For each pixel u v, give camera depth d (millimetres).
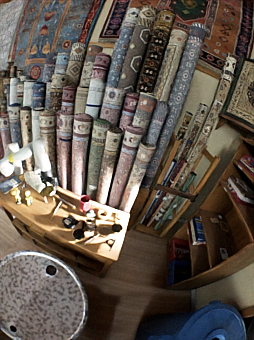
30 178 881
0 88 1115
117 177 965
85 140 863
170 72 808
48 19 829
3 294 270
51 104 933
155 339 384
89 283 1061
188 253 1504
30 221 722
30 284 410
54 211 849
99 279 1135
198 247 1115
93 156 922
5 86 1113
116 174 964
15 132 956
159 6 683
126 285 1137
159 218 1990
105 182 972
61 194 1008
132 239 1732
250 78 776
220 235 988
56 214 834
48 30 954
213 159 1136
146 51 885
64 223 776
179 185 1613
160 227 1985
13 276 395
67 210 897
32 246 1183
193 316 400
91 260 1016
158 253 1604
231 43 728
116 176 969
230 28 611
